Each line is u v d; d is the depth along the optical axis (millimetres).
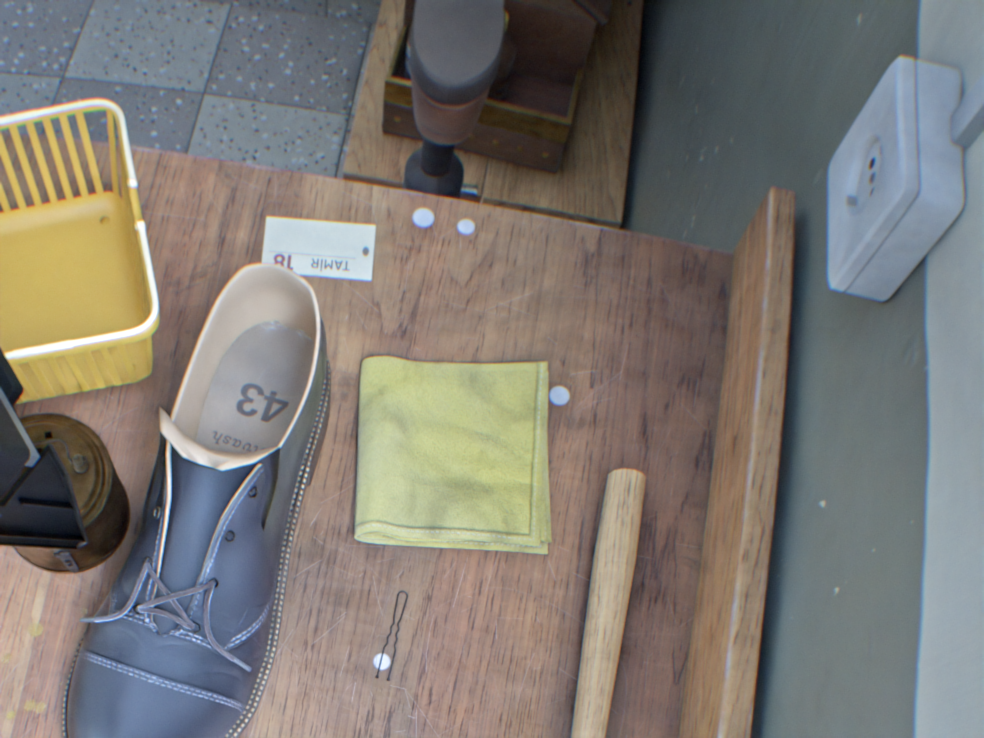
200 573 563
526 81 1227
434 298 678
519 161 1259
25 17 1715
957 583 396
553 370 670
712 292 683
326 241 683
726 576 589
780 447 619
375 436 645
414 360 669
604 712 603
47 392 639
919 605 424
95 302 670
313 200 691
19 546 556
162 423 543
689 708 610
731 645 563
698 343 675
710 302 681
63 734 618
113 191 674
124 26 1711
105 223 684
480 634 635
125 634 574
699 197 928
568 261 685
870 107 456
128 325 667
